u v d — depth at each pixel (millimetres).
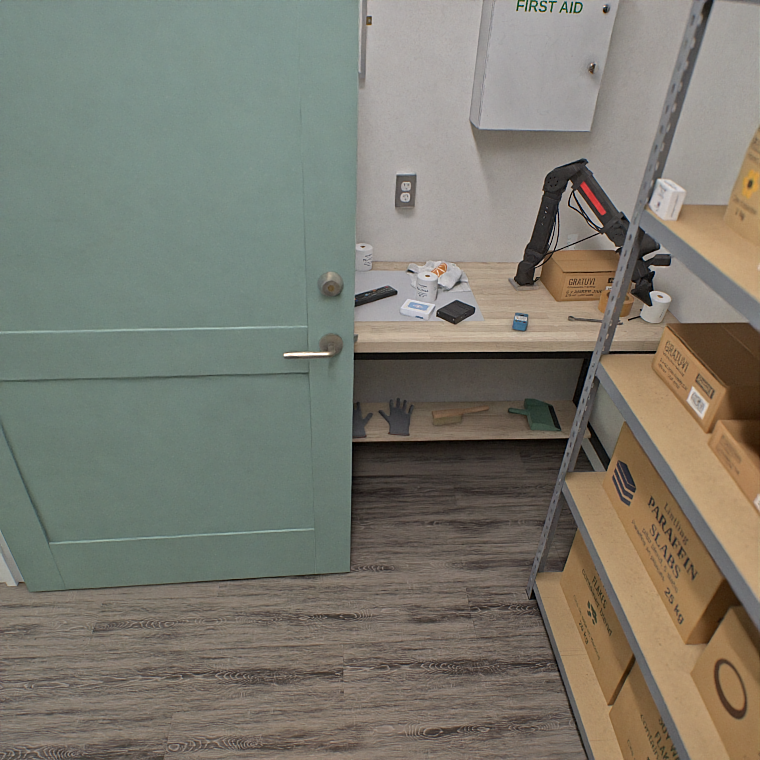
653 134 2095
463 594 2104
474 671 1878
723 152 1781
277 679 1835
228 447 1776
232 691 1800
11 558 2009
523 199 2195
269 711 1757
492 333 1874
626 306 1971
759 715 1082
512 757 1680
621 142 2103
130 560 1996
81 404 1638
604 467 2400
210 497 1883
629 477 1600
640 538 1546
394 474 2576
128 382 1614
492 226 2246
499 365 2608
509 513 2419
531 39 1768
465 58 1919
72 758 1637
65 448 1717
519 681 1858
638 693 1514
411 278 2164
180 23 1165
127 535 1940
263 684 1821
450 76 1946
